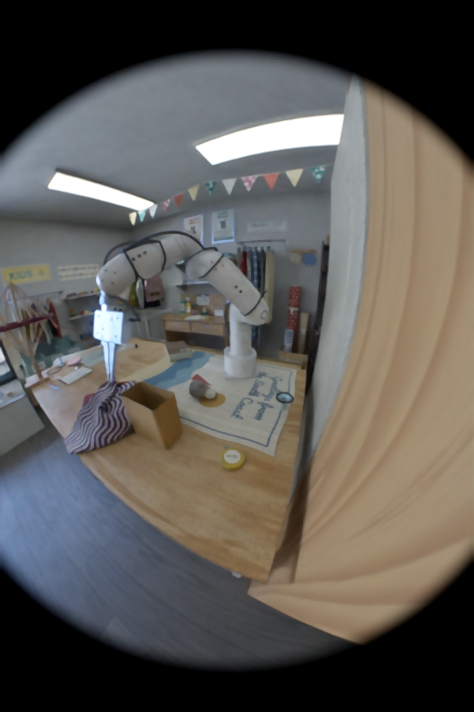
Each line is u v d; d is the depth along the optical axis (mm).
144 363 771
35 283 1411
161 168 1041
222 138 742
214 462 333
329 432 261
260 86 378
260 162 1036
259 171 1170
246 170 1164
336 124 518
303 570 133
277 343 2321
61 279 1708
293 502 375
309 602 85
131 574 502
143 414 330
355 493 111
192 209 1993
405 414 81
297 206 1542
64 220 1461
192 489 275
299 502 309
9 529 458
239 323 596
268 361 787
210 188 1283
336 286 388
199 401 524
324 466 230
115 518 756
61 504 730
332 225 451
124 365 751
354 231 215
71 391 535
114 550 589
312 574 110
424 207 59
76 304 2007
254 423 439
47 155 513
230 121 615
